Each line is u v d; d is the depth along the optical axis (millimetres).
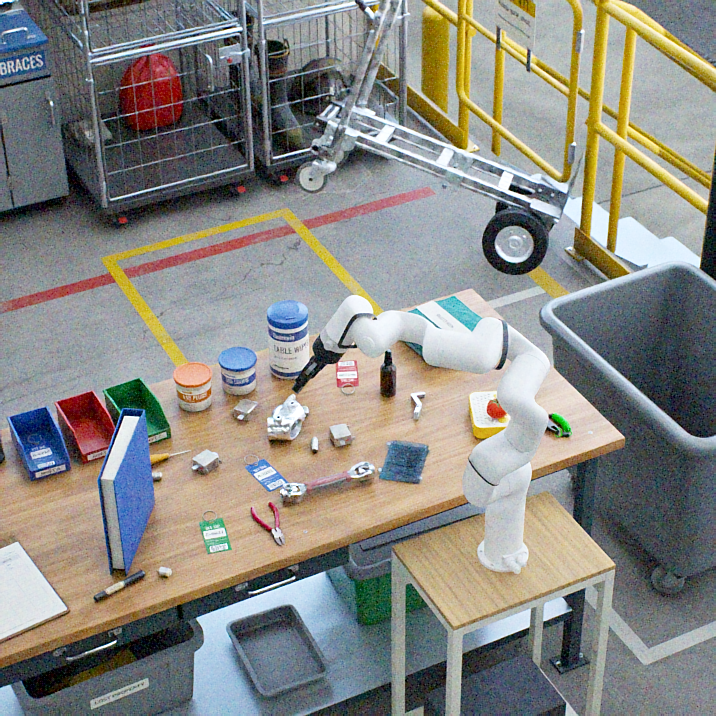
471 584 3962
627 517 5013
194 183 6798
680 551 4809
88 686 4092
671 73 10431
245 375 4394
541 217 6233
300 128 7178
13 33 6496
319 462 4198
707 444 4474
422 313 4634
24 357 6051
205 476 4158
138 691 4233
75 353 6068
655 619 4926
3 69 6451
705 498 4662
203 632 4241
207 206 6919
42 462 4202
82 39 6212
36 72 6524
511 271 6246
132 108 7101
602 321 5162
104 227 6790
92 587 3836
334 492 4102
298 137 6972
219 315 6259
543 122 9915
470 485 3813
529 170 9443
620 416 4821
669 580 4962
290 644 4524
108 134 7083
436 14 8634
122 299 6355
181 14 6586
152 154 7003
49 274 6505
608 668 4767
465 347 3634
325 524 4006
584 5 11291
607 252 6592
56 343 6121
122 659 4428
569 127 6278
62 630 3724
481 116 6894
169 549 3939
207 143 7077
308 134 7133
